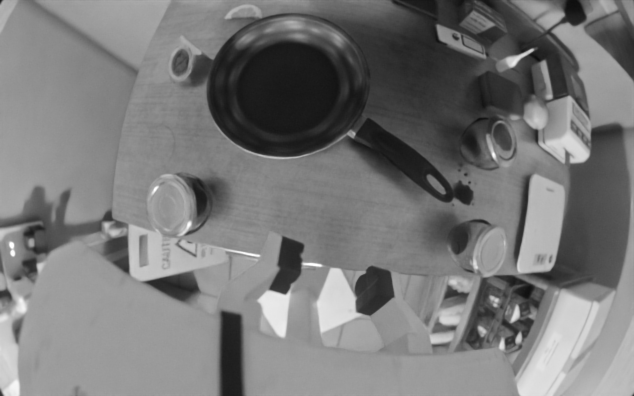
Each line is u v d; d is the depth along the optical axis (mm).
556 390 209
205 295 1169
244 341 54
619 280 249
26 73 187
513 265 351
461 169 336
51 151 425
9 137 191
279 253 93
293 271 90
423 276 1224
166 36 302
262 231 325
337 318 1196
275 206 324
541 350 351
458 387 60
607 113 297
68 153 526
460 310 943
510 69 336
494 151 249
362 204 330
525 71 339
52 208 459
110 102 724
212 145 317
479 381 64
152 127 310
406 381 59
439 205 336
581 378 233
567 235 633
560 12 165
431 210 335
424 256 338
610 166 374
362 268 333
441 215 337
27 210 317
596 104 317
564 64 229
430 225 336
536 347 376
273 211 324
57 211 489
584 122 238
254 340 56
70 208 571
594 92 283
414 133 330
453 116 332
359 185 329
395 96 326
